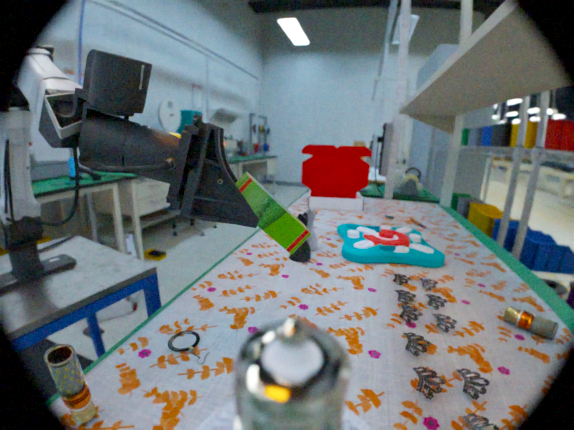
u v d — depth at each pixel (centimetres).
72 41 190.4
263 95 608.2
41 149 184.2
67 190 142.4
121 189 202.8
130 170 23.4
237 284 51.2
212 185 29.4
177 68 327.4
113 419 23.3
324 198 111.8
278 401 7.0
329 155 122.6
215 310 43.0
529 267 93.1
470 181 200.1
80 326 137.7
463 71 49.5
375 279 55.2
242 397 7.9
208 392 28.1
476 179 198.5
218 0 388.5
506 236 109.4
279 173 644.5
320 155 123.0
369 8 508.8
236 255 64.1
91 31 205.5
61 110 26.3
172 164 26.2
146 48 272.7
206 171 28.8
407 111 117.6
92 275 52.9
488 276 57.1
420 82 251.8
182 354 33.3
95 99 24.1
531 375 29.2
